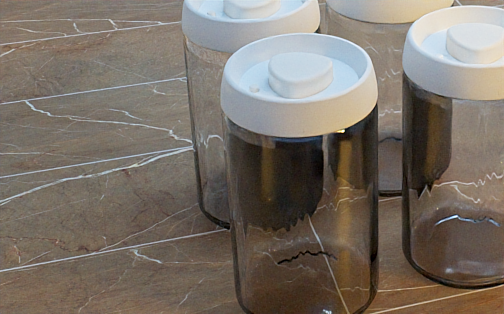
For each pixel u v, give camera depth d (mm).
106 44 1218
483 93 769
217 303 829
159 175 984
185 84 1137
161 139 1039
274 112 718
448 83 771
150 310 821
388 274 863
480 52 789
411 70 794
